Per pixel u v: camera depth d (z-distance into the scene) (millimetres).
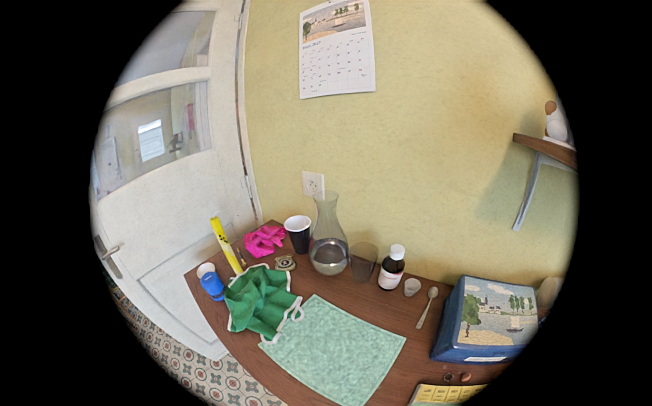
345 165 422
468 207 287
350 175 425
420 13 167
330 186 474
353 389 155
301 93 399
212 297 329
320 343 257
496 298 188
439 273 377
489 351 100
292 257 504
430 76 235
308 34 310
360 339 262
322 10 256
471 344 130
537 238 179
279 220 696
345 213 481
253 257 495
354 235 494
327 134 415
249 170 677
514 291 176
